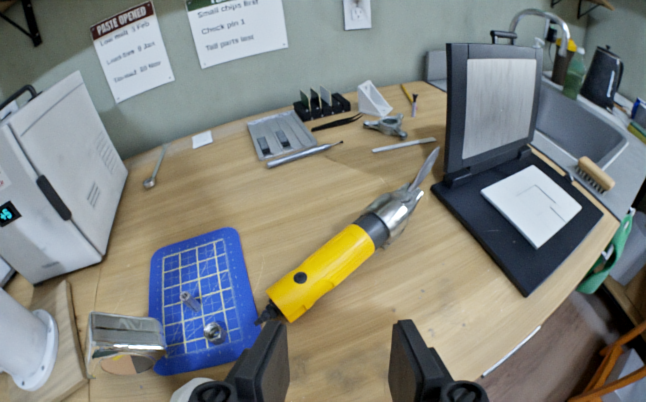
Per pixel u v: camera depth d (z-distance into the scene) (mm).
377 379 201
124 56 427
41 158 220
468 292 249
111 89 456
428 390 55
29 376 155
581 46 859
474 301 240
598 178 310
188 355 225
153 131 561
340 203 370
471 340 211
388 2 545
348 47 599
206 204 397
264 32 512
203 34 469
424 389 55
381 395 190
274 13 491
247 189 413
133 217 393
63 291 267
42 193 217
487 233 285
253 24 493
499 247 267
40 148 219
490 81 283
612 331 701
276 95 622
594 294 890
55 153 251
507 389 736
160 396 193
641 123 445
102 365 164
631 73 623
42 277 279
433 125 506
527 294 220
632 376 295
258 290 283
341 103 568
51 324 217
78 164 307
